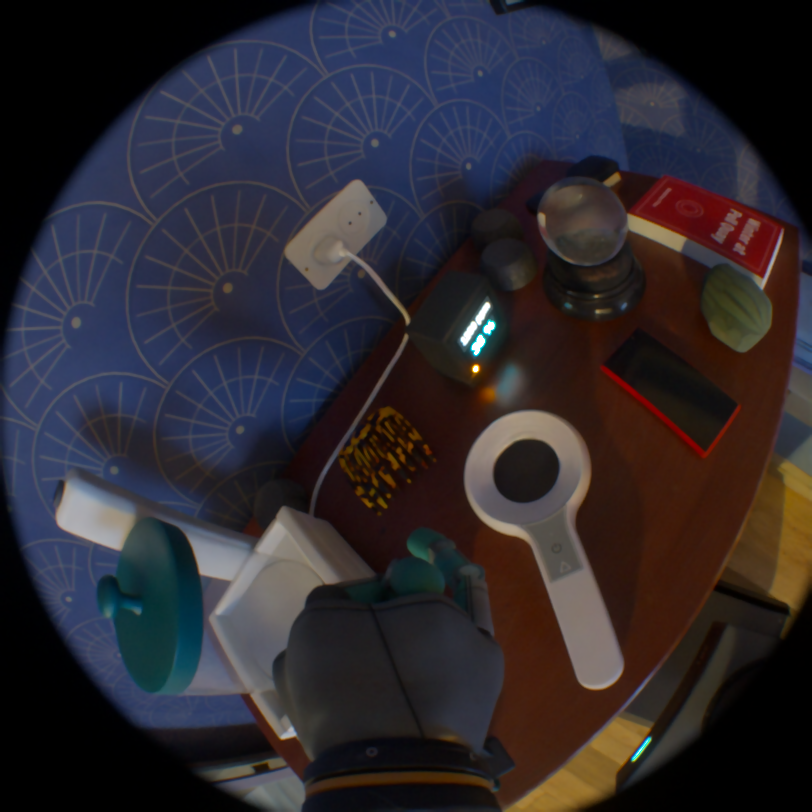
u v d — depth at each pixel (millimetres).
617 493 308
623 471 314
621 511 299
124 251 265
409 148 436
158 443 381
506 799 202
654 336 352
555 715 236
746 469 251
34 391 235
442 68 387
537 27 424
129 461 357
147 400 352
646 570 265
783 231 299
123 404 330
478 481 340
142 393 344
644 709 621
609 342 376
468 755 74
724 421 272
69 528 201
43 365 236
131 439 351
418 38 334
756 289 245
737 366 290
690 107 542
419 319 381
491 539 345
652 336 344
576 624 241
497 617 307
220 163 292
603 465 326
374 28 291
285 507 368
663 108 612
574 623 242
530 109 536
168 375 362
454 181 516
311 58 277
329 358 518
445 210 534
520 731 241
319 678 92
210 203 309
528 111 535
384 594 163
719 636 320
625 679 226
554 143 625
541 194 479
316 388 524
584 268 352
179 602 173
